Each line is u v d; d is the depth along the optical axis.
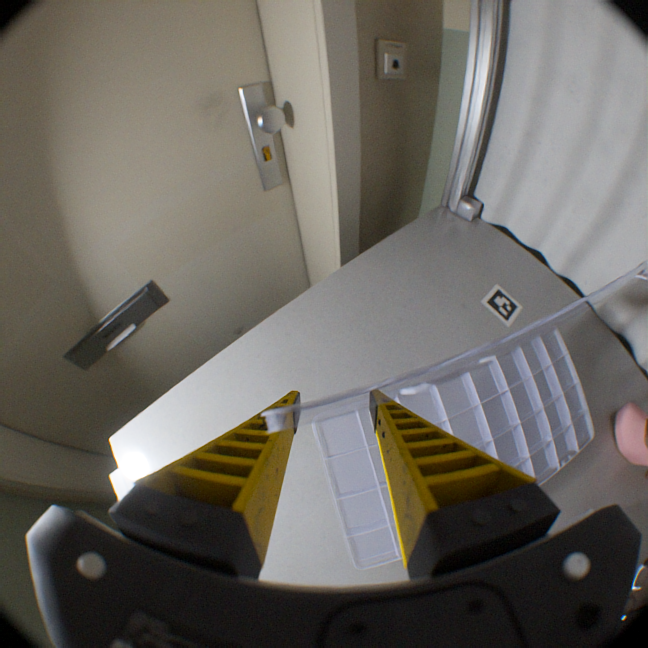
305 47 0.216
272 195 0.525
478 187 0.422
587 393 0.235
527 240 0.391
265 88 0.327
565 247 0.315
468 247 0.403
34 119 0.105
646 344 0.204
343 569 0.184
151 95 0.222
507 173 0.333
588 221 0.244
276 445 0.079
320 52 0.211
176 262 0.478
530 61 0.142
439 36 0.245
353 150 0.370
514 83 0.200
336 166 0.377
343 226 0.500
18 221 0.178
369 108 0.333
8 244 0.178
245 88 0.300
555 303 0.324
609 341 0.266
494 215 0.419
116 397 0.571
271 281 0.724
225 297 0.645
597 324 0.289
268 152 0.427
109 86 0.164
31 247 0.221
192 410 0.295
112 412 0.589
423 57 0.282
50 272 0.275
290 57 0.247
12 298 0.224
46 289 0.283
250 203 0.504
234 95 0.307
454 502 0.052
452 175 0.403
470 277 0.366
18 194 0.155
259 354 0.330
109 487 0.565
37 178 0.170
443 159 0.502
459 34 0.218
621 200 0.169
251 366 0.322
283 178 0.509
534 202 0.332
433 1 0.165
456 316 0.332
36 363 0.322
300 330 0.344
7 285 0.206
